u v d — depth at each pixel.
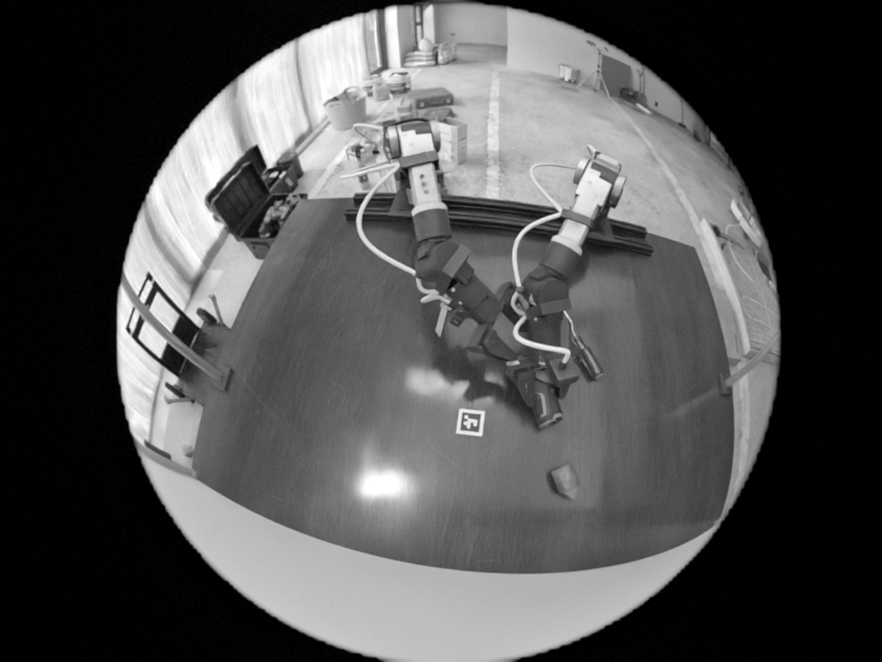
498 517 0.533
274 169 2.134
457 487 0.564
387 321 0.740
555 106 3.073
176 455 1.229
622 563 0.453
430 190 0.489
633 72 3.147
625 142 2.690
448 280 0.485
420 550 0.504
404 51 4.028
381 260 0.830
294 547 0.392
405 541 0.512
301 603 0.186
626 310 0.743
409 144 0.477
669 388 0.637
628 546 0.472
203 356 1.434
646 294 0.767
